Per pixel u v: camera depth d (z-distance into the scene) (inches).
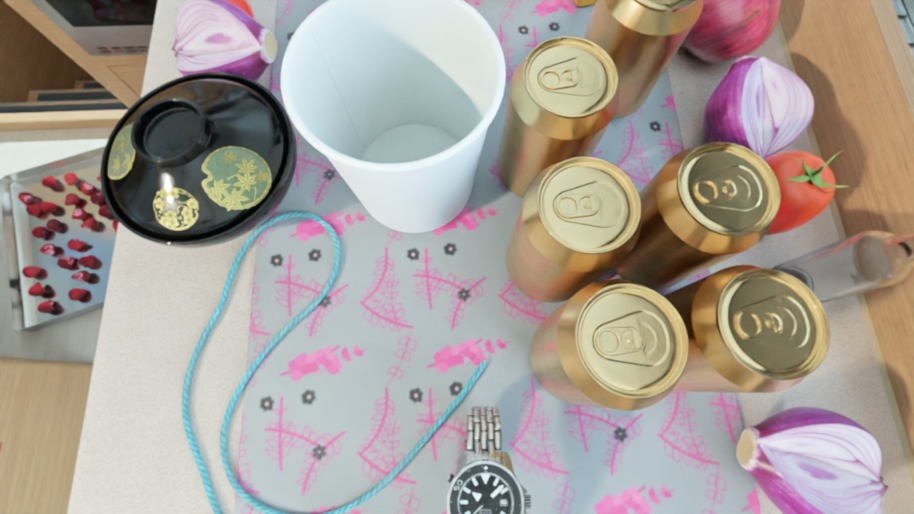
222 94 12.30
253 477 12.03
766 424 11.24
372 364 12.92
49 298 48.47
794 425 10.82
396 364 12.93
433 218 12.86
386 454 12.25
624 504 12.02
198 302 13.40
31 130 54.20
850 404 12.96
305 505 11.86
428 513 11.87
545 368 10.92
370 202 11.84
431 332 13.21
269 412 12.49
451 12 10.38
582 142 10.88
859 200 13.77
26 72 72.50
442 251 13.92
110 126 54.11
